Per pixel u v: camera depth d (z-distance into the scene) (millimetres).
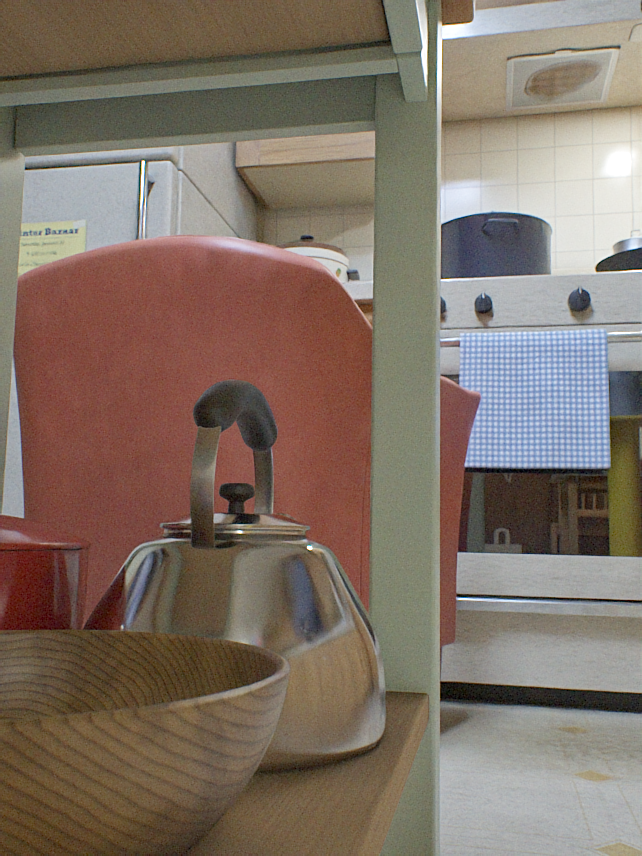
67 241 1955
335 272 2218
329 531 1166
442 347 1783
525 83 2356
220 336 1097
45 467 1240
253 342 1101
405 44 652
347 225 2611
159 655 376
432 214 719
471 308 1839
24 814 206
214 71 699
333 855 330
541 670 1719
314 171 2388
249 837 347
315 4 624
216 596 463
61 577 526
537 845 962
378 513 695
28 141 838
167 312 1114
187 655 369
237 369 1099
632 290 1776
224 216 2306
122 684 375
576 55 2218
